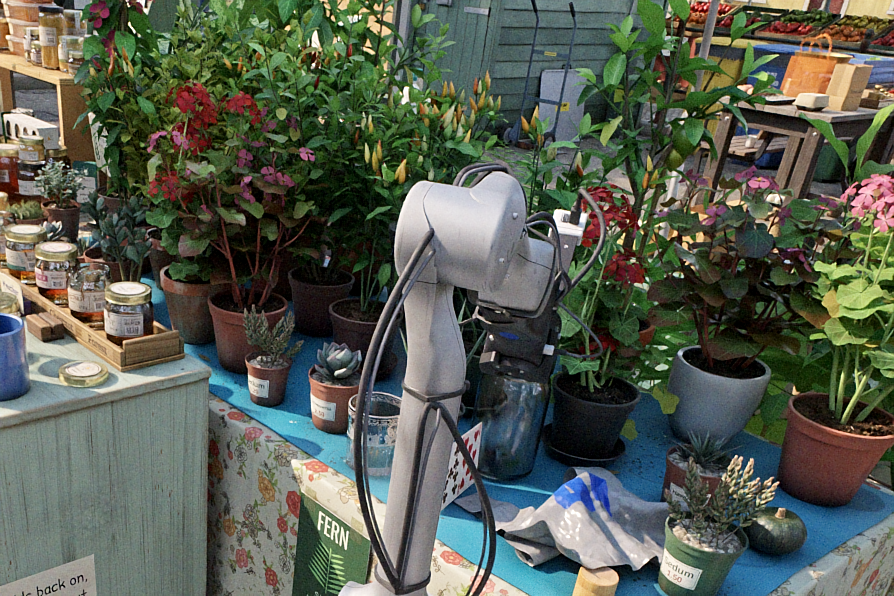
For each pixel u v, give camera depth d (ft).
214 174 4.771
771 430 5.739
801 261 4.132
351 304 5.081
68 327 4.368
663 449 4.571
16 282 4.478
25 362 3.767
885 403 4.746
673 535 3.356
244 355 4.931
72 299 4.376
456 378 2.202
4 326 3.828
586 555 3.478
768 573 3.672
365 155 4.634
